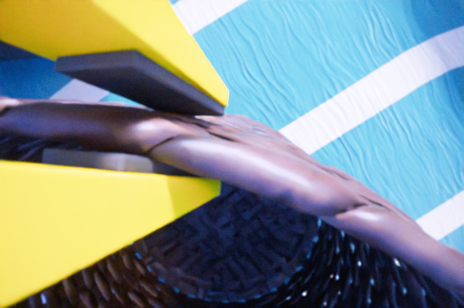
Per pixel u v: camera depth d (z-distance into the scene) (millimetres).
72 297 261
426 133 330
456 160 331
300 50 328
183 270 378
